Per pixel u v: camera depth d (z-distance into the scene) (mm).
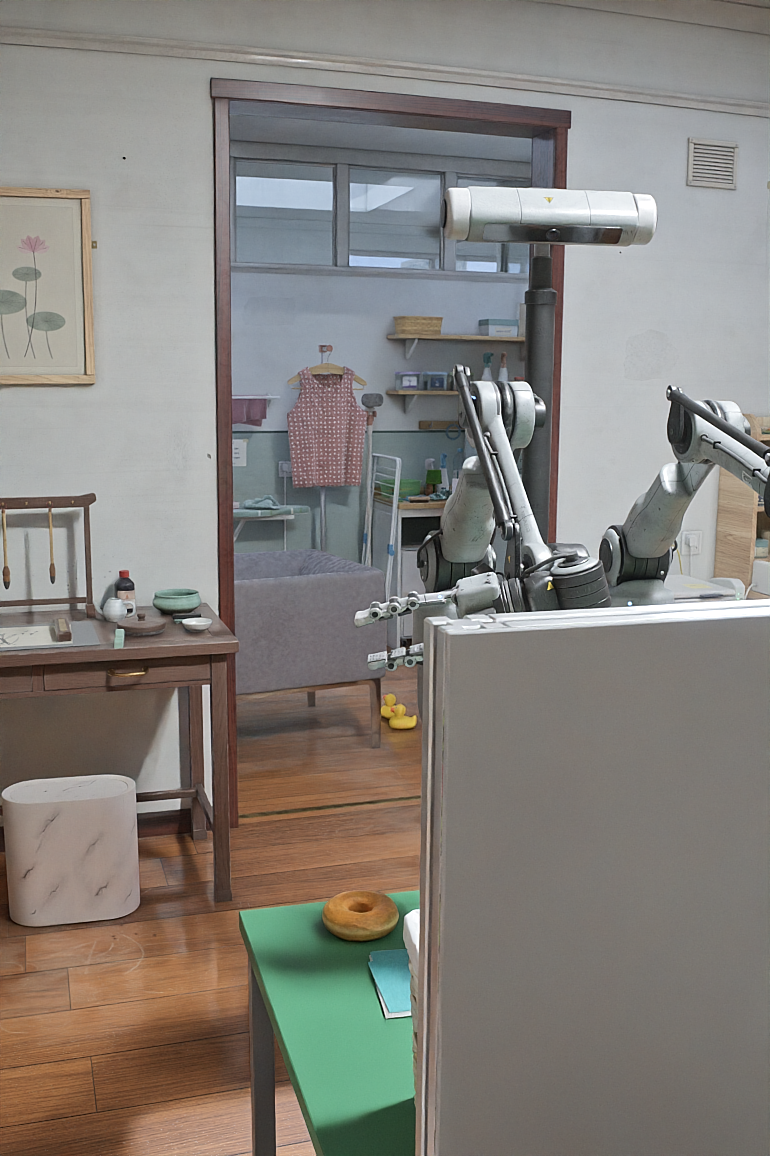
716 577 4024
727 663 678
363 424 5909
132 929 2930
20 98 3087
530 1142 697
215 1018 2514
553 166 3606
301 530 6295
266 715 4884
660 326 3820
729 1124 741
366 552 6388
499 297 6431
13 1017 2499
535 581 1315
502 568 6179
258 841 3520
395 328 6208
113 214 3216
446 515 1821
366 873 3294
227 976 2699
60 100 3120
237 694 4128
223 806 3054
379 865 3350
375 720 4429
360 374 6253
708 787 689
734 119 3780
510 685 639
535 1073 689
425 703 669
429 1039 699
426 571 1886
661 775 678
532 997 679
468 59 3462
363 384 5891
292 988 1315
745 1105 742
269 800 3875
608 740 663
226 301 3344
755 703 689
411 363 6334
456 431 6484
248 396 5735
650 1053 711
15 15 3046
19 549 3290
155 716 3499
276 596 4133
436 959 667
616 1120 713
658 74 3667
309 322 6116
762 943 722
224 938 2890
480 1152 688
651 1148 725
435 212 8252
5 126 3087
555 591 1318
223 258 3320
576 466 3807
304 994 1302
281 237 8689
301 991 1308
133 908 3022
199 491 3427
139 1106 2190
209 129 3259
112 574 3386
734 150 3788
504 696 639
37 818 2877
